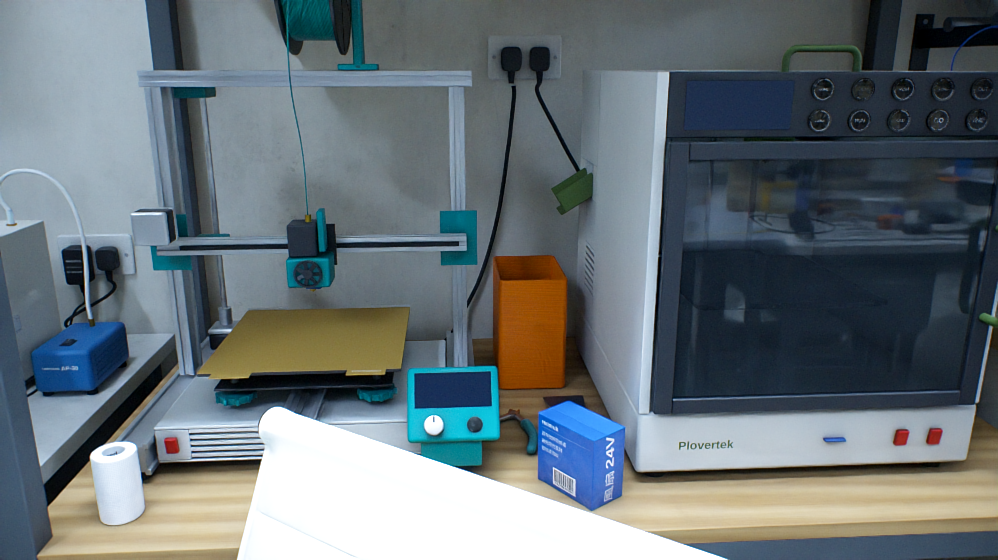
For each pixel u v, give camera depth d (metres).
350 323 1.042
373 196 1.278
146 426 0.908
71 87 1.199
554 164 1.285
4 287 0.698
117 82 1.201
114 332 1.119
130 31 1.182
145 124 1.221
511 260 1.224
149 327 1.313
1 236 1.017
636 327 0.849
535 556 0.542
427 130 1.255
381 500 0.616
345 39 0.980
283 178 1.260
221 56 1.201
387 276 1.318
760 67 1.264
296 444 0.670
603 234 1.020
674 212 0.773
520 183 1.290
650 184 0.779
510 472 0.898
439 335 1.354
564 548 0.532
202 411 0.915
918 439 0.880
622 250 0.910
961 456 0.890
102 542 0.765
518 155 1.276
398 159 1.264
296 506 0.662
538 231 1.315
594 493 0.814
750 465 0.874
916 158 0.777
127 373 1.137
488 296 1.341
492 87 1.243
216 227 1.060
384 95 1.235
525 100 1.253
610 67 1.248
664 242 0.782
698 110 0.758
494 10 1.211
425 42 1.217
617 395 0.952
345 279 1.314
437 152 1.266
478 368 0.873
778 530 0.796
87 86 1.200
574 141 1.277
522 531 0.550
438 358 1.082
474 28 1.216
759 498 0.844
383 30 1.208
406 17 1.205
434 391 0.863
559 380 1.127
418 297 1.332
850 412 0.864
